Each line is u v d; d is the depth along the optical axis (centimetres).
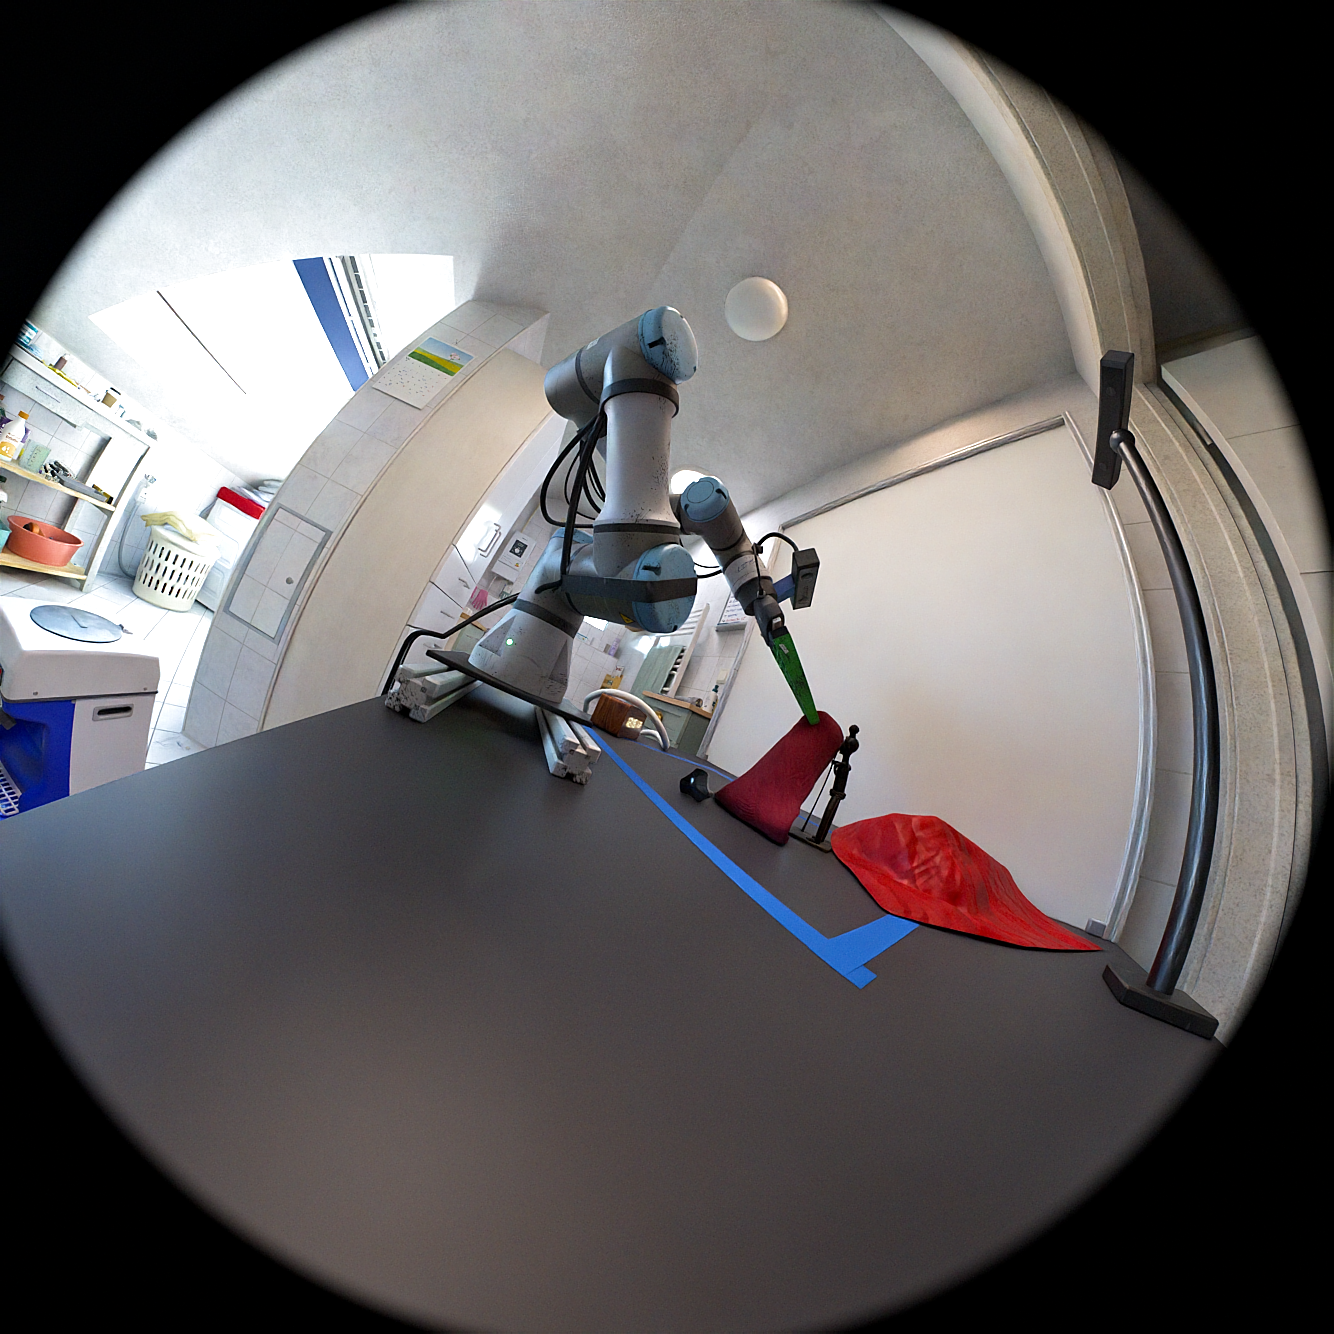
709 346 98.3
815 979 6.9
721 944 8.2
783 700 76.3
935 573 49.3
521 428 87.6
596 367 22.0
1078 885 12.4
